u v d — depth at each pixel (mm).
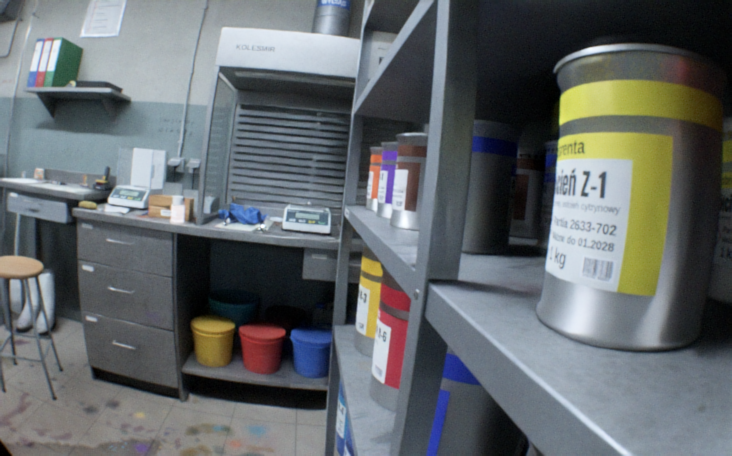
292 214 1793
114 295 1500
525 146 1045
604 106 196
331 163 2163
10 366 1226
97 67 2077
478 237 494
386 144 899
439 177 340
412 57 600
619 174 187
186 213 1655
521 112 904
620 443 92
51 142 2026
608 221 190
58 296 2031
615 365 157
